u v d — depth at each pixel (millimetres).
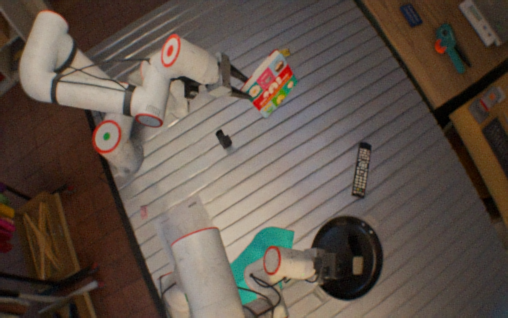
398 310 1240
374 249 1303
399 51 1562
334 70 1526
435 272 1268
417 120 1456
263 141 1454
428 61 1526
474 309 1211
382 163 1413
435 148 1405
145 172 1447
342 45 1560
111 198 2349
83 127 2512
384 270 1286
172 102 1500
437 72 1508
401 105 1466
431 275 1266
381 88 1492
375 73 1513
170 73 951
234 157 1442
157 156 1461
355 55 1543
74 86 922
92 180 2393
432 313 1225
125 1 2819
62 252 2012
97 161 2430
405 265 1285
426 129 1430
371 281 1263
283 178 1407
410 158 1400
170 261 1340
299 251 1107
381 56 1536
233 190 1405
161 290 1100
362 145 1401
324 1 1633
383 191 1370
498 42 1501
